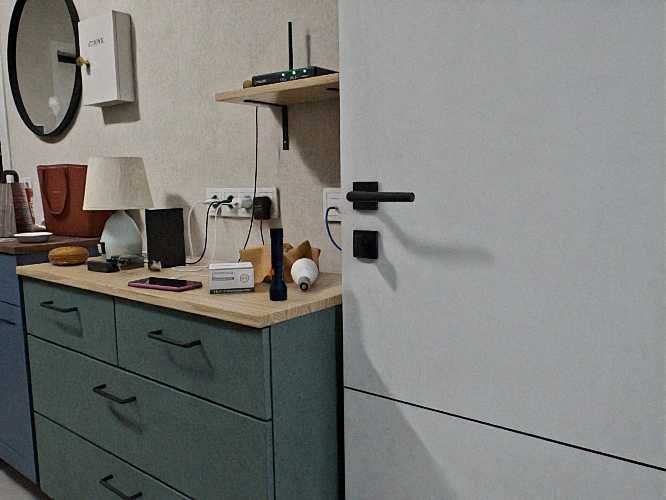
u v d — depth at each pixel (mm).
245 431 1014
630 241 763
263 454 989
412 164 950
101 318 1301
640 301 764
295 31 1377
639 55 733
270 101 1340
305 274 1149
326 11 1310
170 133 1739
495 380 904
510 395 891
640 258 758
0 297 1706
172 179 1759
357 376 1072
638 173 748
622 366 787
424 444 998
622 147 756
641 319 766
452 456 967
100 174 1571
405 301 989
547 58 801
